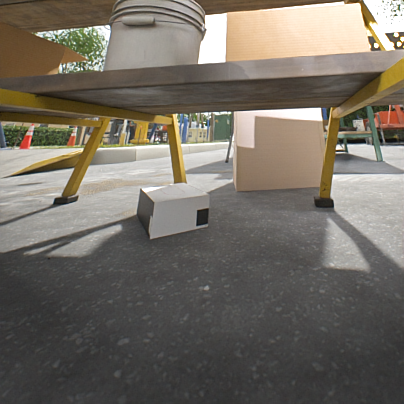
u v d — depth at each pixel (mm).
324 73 344
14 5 1008
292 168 992
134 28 535
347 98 541
